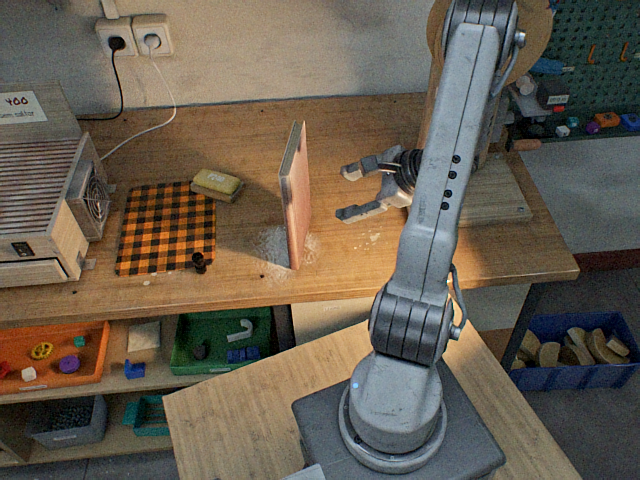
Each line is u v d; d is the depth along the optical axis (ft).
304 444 2.251
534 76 4.917
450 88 1.663
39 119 3.693
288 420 2.833
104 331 4.525
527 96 3.360
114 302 3.356
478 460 1.976
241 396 2.931
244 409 2.880
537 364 5.977
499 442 2.735
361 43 4.603
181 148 4.400
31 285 3.461
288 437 2.772
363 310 3.732
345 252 3.599
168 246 3.656
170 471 5.569
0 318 3.291
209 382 2.991
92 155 3.885
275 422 2.828
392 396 1.789
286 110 4.742
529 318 4.032
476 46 1.643
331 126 4.568
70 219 3.438
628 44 4.772
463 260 3.532
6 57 4.417
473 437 2.033
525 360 6.198
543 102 3.235
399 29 4.544
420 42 4.647
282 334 3.885
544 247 3.595
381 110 4.714
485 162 4.113
